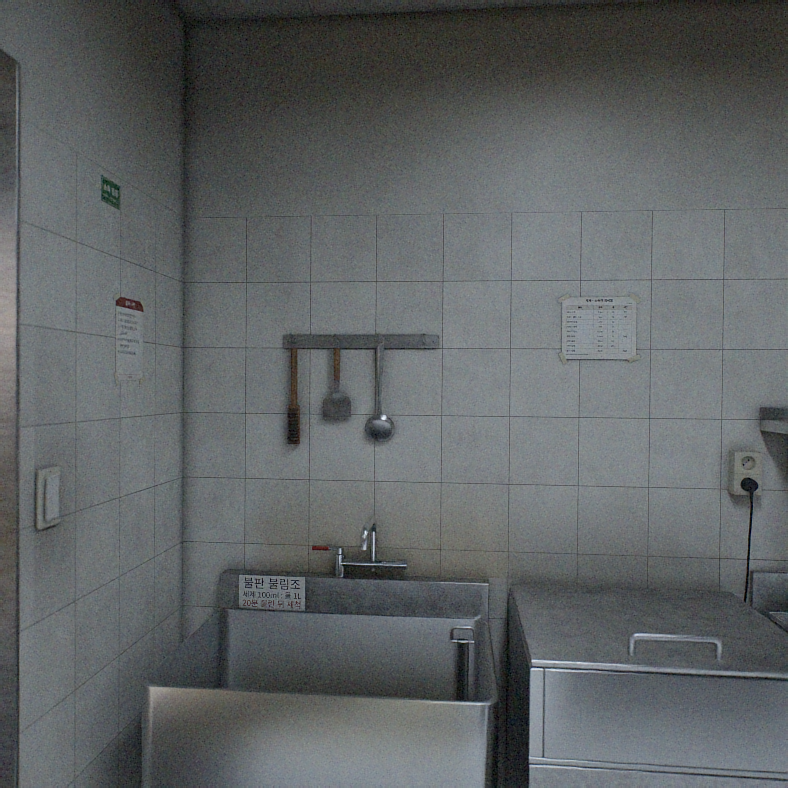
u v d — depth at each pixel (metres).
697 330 1.972
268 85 2.087
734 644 1.534
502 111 2.019
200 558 2.125
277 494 2.099
